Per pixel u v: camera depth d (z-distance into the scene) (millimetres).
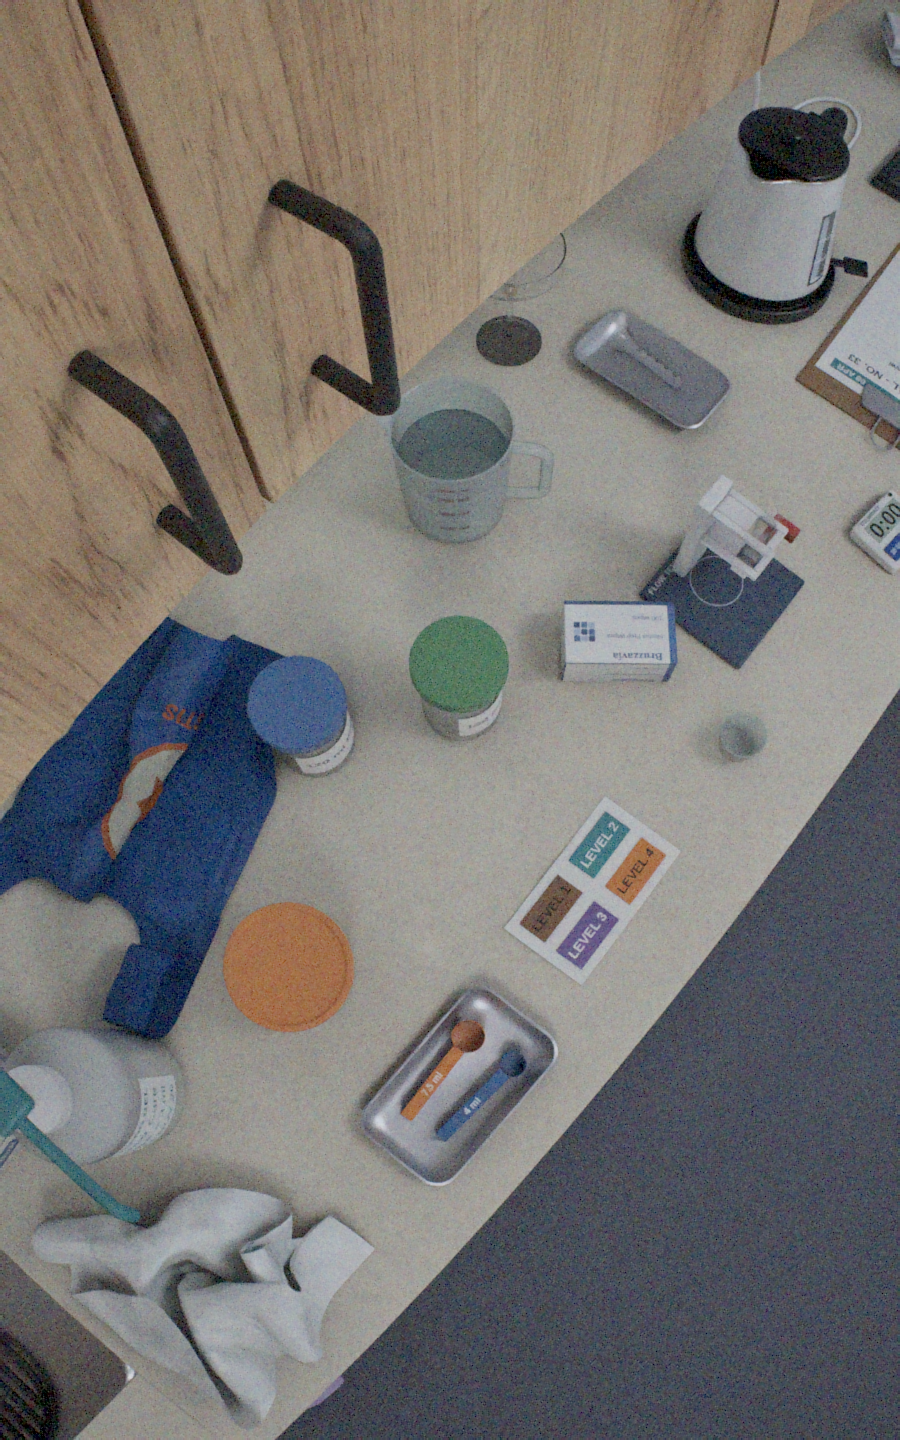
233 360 351
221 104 253
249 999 869
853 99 1239
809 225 985
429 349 466
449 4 290
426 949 953
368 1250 879
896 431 1082
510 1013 929
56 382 284
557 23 344
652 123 474
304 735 881
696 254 1119
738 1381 1616
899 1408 1580
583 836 976
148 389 323
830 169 924
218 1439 829
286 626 1036
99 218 250
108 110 223
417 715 1010
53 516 326
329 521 1065
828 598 1035
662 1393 1616
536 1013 937
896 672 1013
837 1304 1648
